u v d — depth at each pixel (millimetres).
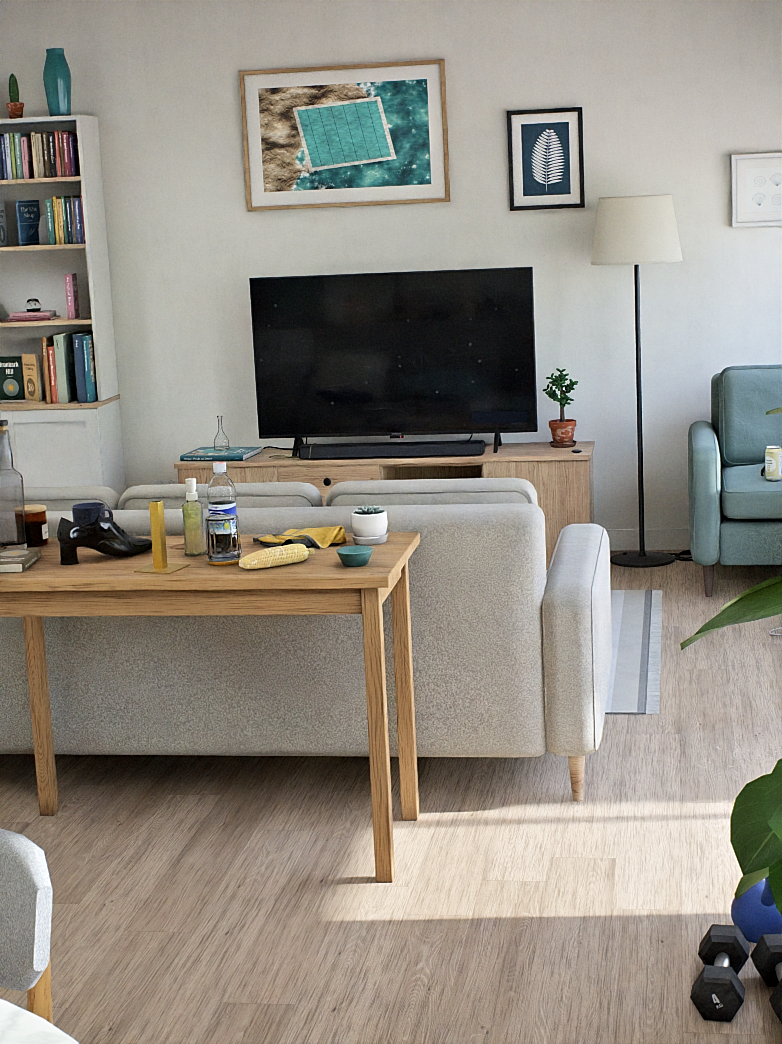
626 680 5796
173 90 7762
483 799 4762
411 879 4237
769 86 7360
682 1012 3502
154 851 4498
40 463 7855
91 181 7724
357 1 7560
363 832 4561
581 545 5059
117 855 4483
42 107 7871
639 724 5346
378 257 7762
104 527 4364
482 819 4613
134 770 5142
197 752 4806
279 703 4732
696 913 3966
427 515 4583
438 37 7536
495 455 7443
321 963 3801
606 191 7550
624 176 7525
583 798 4733
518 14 7464
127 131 7831
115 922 4068
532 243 7643
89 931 4025
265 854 4442
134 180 7869
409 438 7899
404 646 4537
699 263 7547
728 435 7191
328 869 4324
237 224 7834
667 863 4260
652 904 4026
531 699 4619
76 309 7898
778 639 6232
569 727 4615
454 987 3658
